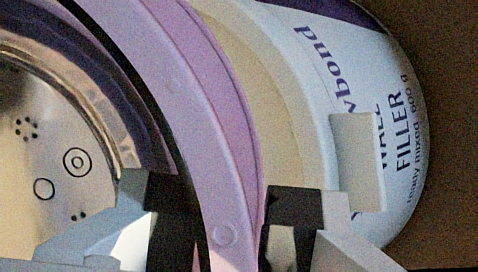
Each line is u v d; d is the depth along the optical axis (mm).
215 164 206
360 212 356
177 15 259
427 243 398
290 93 331
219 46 259
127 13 203
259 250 236
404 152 374
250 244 208
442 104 386
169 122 206
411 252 402
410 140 377
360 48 369
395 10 391
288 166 338
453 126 386
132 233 213
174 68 203
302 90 329
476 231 387
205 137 205
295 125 332
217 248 209
